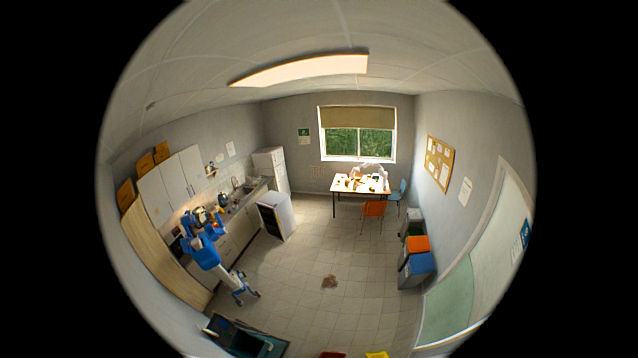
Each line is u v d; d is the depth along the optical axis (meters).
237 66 0.687
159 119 0.767
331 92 2.971
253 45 0.460
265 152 3.311
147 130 0.696
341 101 3.011
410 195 3.098
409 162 3.137
